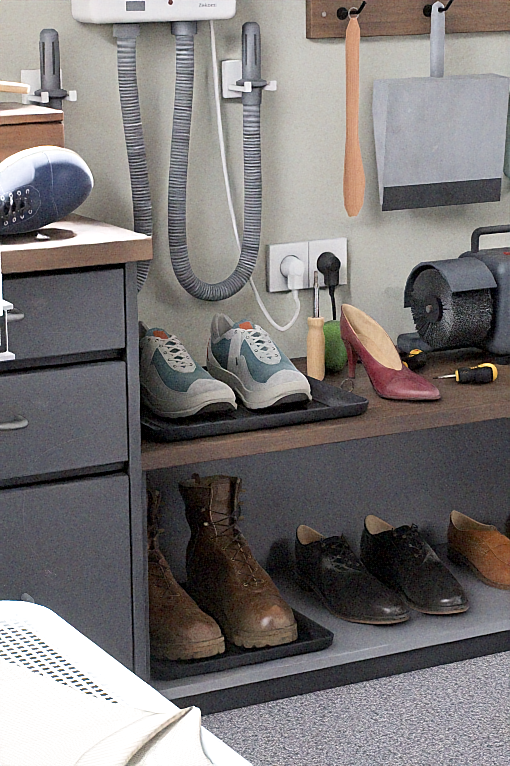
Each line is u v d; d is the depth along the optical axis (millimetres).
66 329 2664
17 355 2638
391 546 3351
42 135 2788
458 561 3482
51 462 2692
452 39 3446
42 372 2661
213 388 2924
